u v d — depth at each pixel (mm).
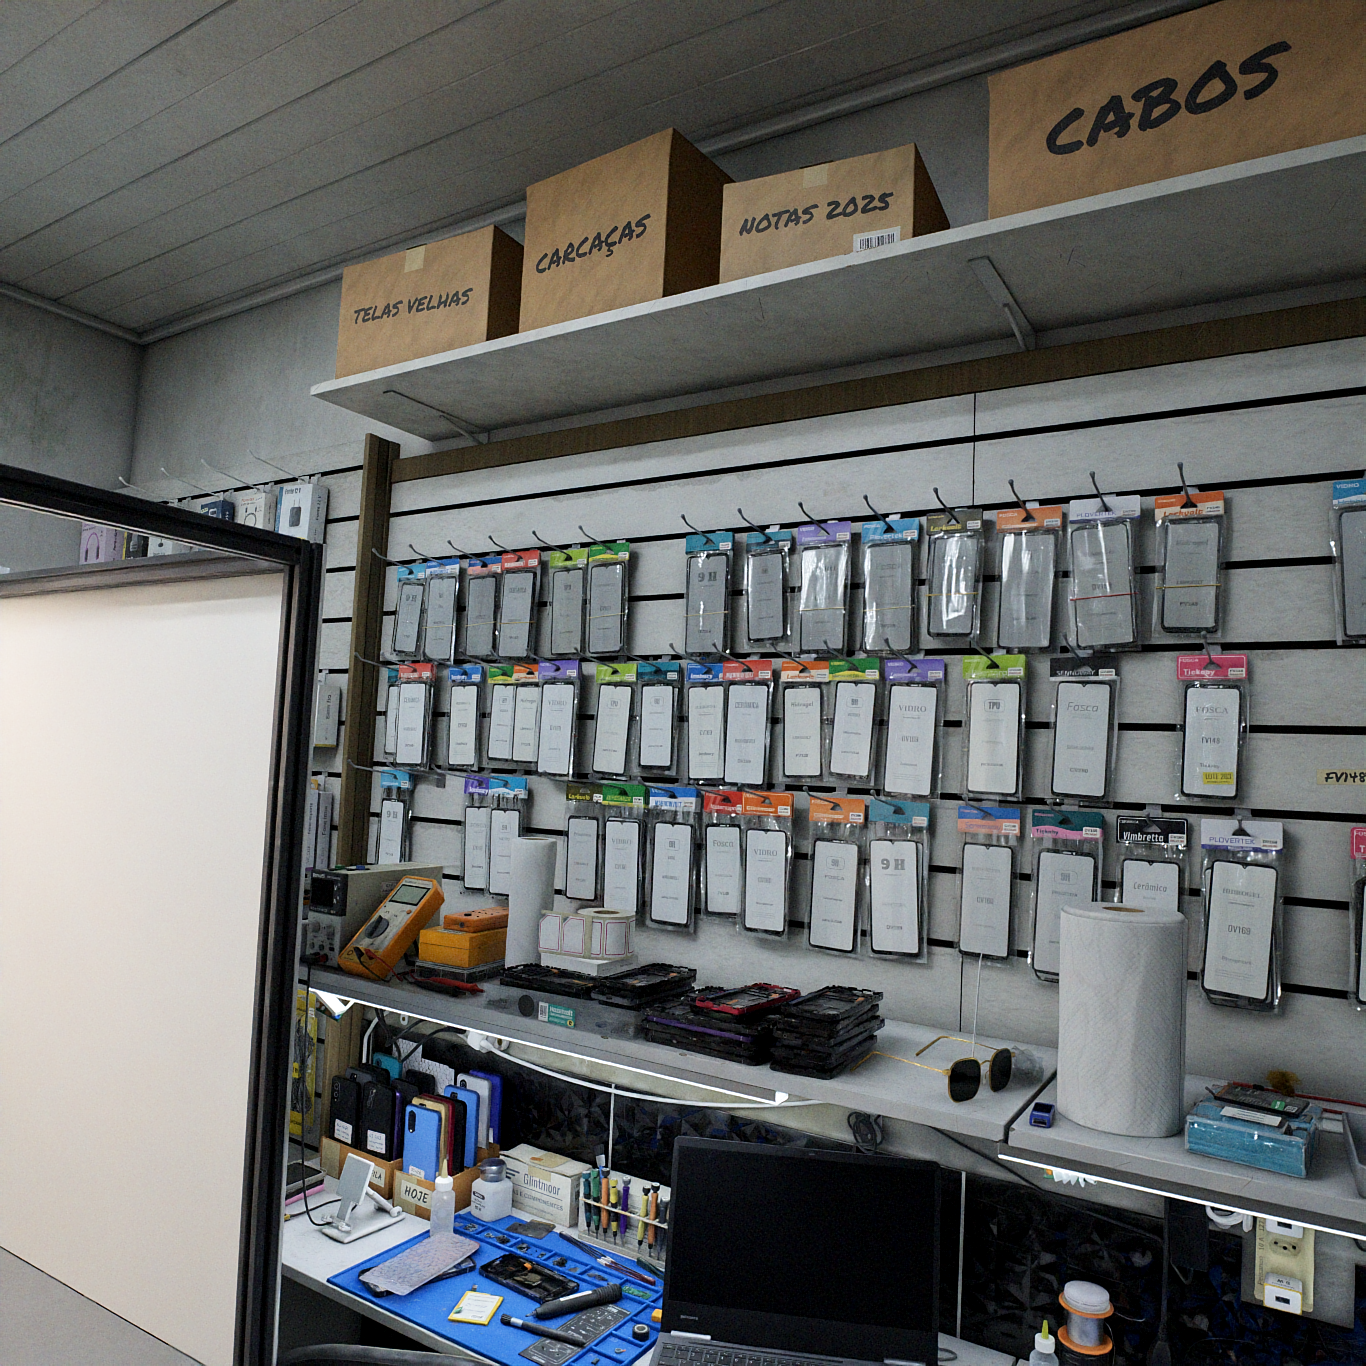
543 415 1893
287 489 2120
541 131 1748
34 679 1458
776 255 1369
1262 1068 1201
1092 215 1128
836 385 1580
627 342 1542
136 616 1339
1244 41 1060
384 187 1943
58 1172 1327
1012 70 1203
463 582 1975
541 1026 1352
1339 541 1206
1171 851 1275
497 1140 1794
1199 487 1310
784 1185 1354
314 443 2289
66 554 2559
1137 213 1118
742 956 1584
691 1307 1326
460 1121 1720
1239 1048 1215
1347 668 1191
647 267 1469
